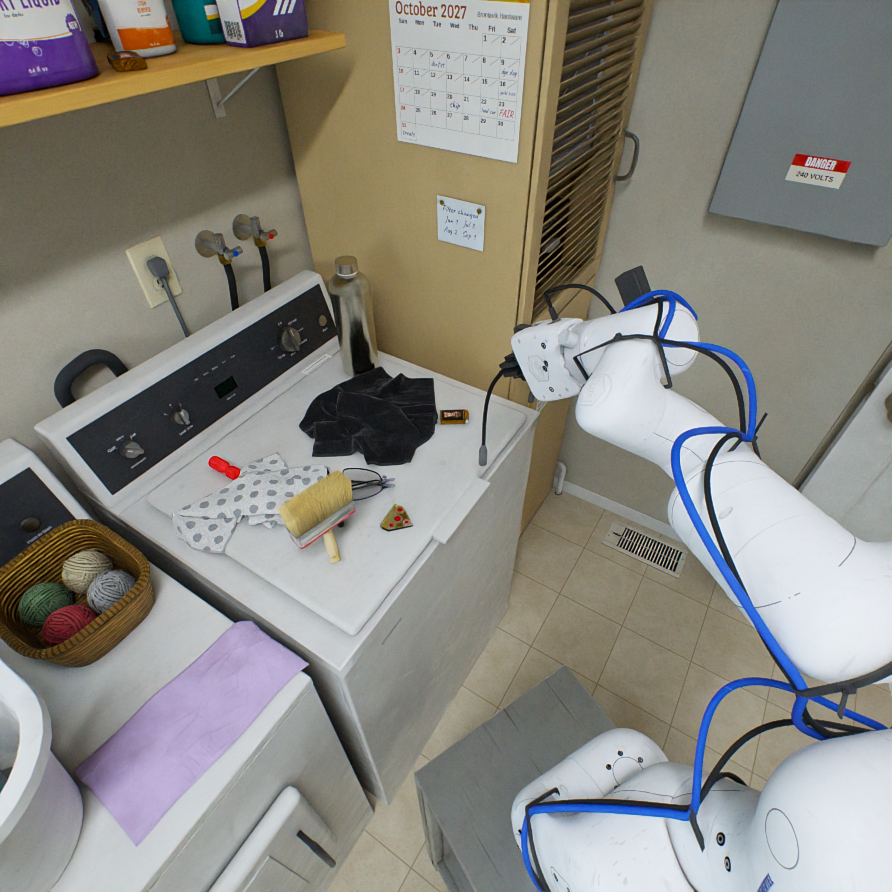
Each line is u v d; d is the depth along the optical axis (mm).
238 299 1256
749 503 362
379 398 1105
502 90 879
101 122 885
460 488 987
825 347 1357
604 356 538
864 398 1249
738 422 1612
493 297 1146
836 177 1068
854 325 1293
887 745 305
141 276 1036
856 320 1284
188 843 655
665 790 437
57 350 961
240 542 904
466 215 1057
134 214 985
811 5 945
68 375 958
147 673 775
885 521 1386
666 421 513
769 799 304
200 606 849
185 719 728
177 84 702
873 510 1384
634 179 1359
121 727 720
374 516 942
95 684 764
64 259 915
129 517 976
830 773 288
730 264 1359
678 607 1843
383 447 1055
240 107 1080
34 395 957
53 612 773
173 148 999
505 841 745
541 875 467
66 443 912
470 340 1257
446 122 963
